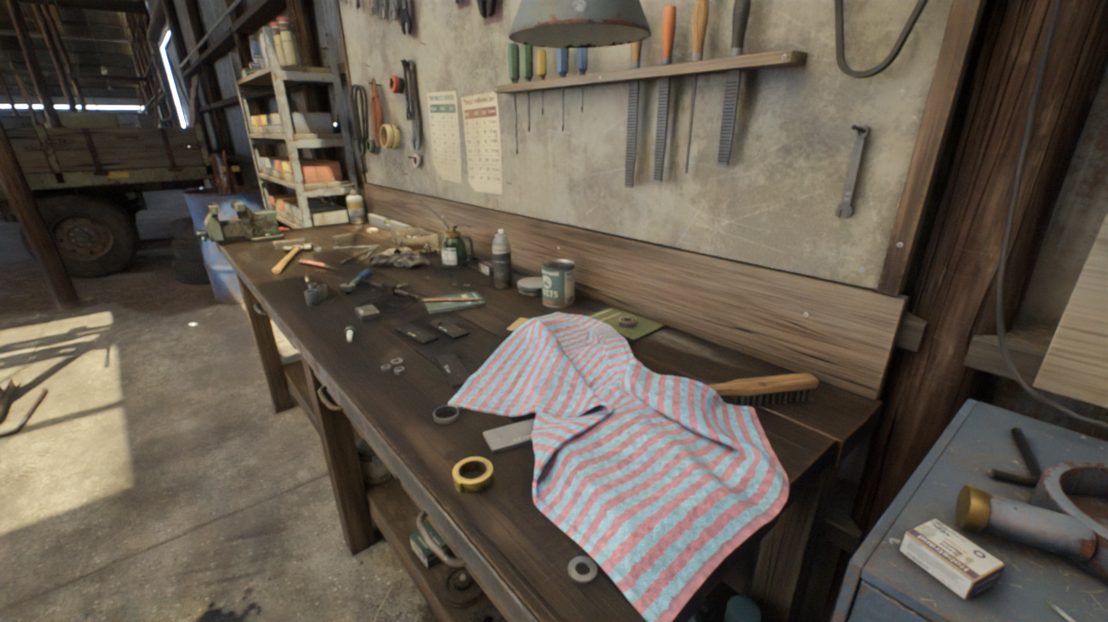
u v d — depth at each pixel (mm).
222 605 1434
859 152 736
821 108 775
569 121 1217
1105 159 678
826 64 754
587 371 897
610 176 1158
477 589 1202
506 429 742
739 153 898
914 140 693
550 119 1269
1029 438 639
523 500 611
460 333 1094
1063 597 425
